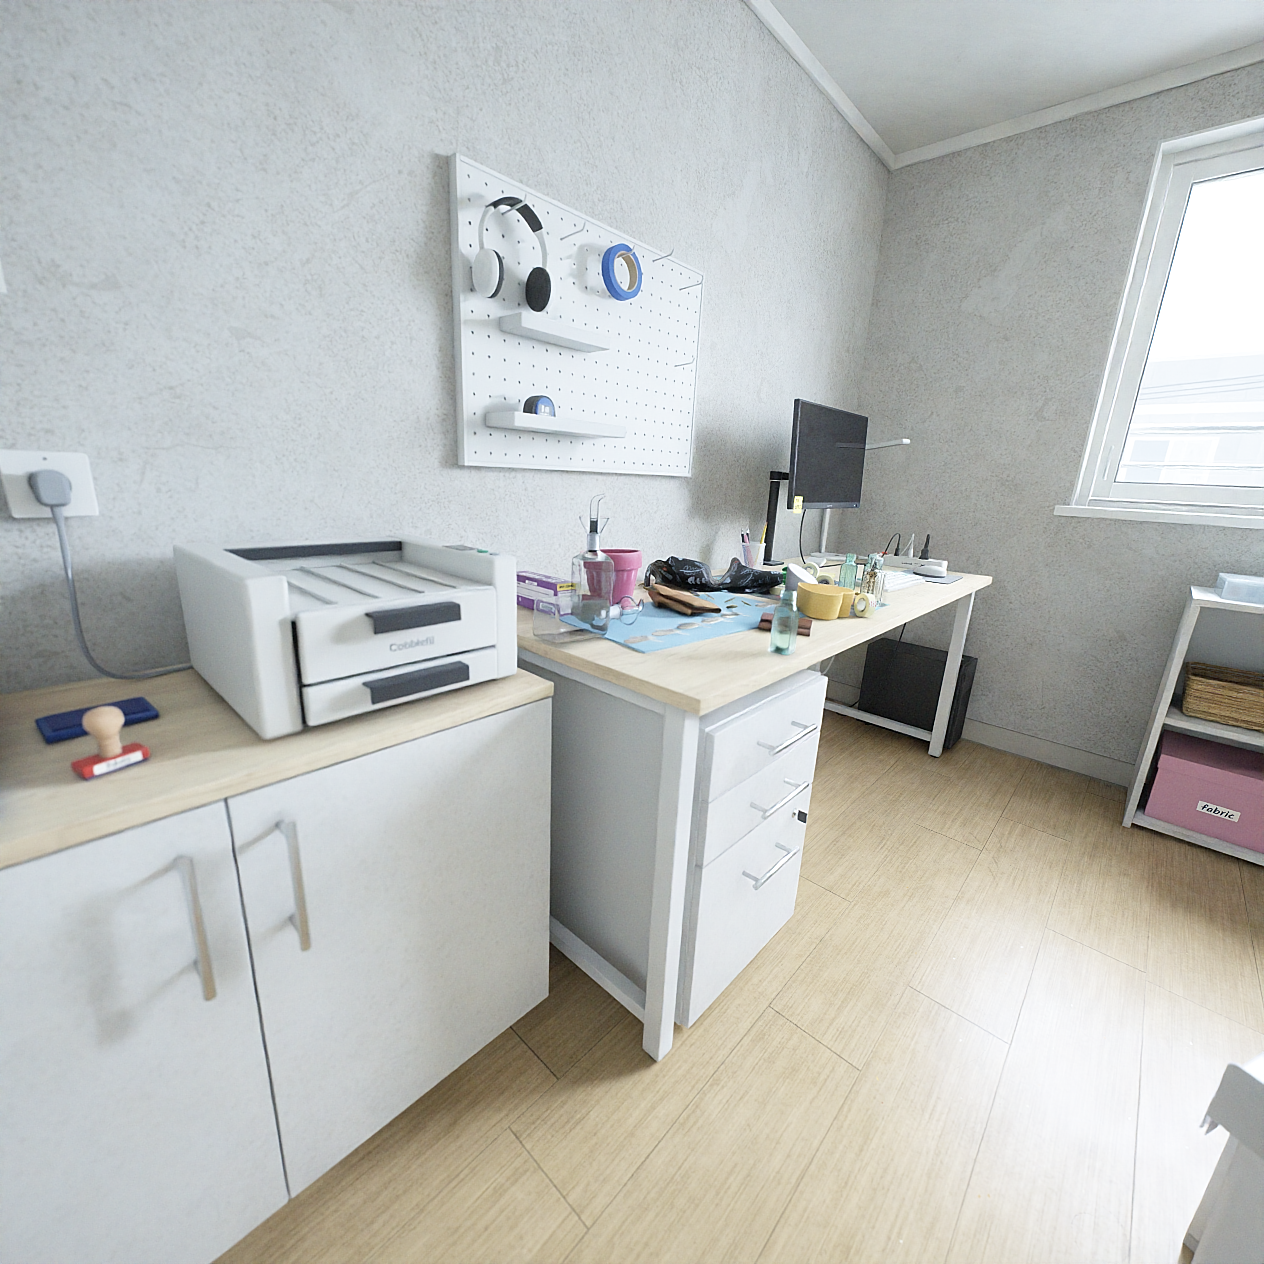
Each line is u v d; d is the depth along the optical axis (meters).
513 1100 0.975
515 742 0.899
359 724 0.748
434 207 1.070
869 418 2.534
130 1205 0.631
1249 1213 0.695
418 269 1.073
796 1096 1.003
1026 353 2.127
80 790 0.575
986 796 2.020
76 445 0.793
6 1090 0.531
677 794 0.896
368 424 1.066
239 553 0.850
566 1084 1.004
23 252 0.722
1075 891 1.558
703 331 1.699
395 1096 0.874
